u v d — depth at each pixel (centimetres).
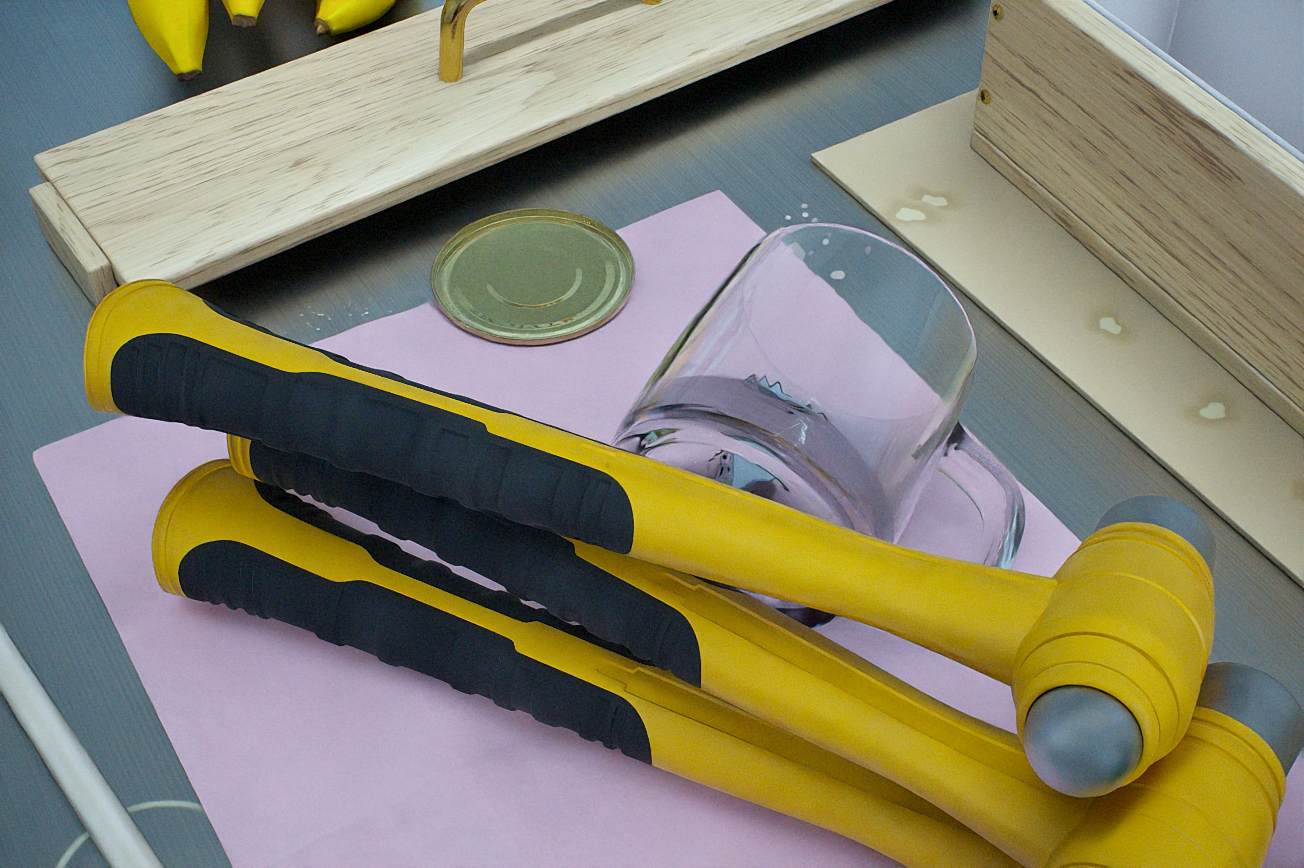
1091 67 61.9
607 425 59.7
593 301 64.3
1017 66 65.8
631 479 44.0
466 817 48.7
